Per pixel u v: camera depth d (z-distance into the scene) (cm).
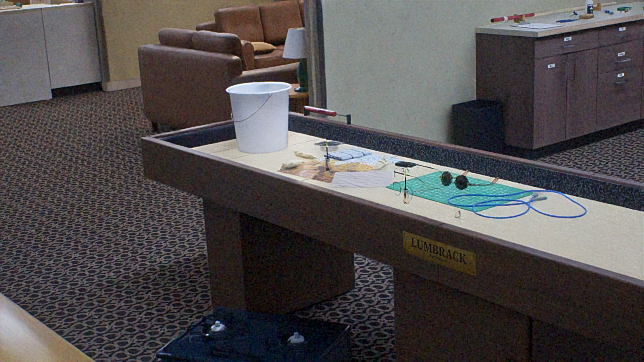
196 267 480.2
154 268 481.8
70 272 482.2
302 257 407.5
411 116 636.0
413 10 619.6
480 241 265.9
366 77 604.3
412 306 306.1
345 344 354.1
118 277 471.8
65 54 998.0
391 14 608.0
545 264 248.9
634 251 263.5
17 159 732.3
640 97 710.1
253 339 349.5
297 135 428.1
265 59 905.6
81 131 823.6
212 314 372.7
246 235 386.4
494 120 646.4
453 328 292.9
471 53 661.8
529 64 628.3
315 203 324.1
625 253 262.4
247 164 380.9
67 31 994.8
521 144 647.9
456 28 647.9
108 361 380.2
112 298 445.2
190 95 736.4
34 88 983.4
